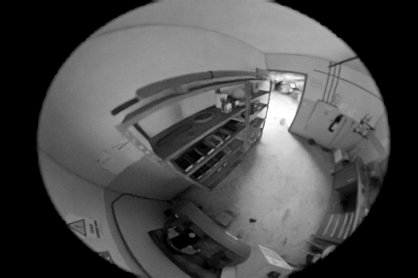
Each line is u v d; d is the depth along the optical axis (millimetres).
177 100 354
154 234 360
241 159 1745
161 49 309
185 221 691
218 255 247
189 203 1027
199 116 829
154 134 721
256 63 1128
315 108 1194
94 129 299
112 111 207
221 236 553
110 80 236
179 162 812
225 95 815
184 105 790
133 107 477
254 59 1024
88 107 203
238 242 470
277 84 9200
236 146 1273
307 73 833
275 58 1054
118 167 543
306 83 1038
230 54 705
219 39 466
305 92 1221
